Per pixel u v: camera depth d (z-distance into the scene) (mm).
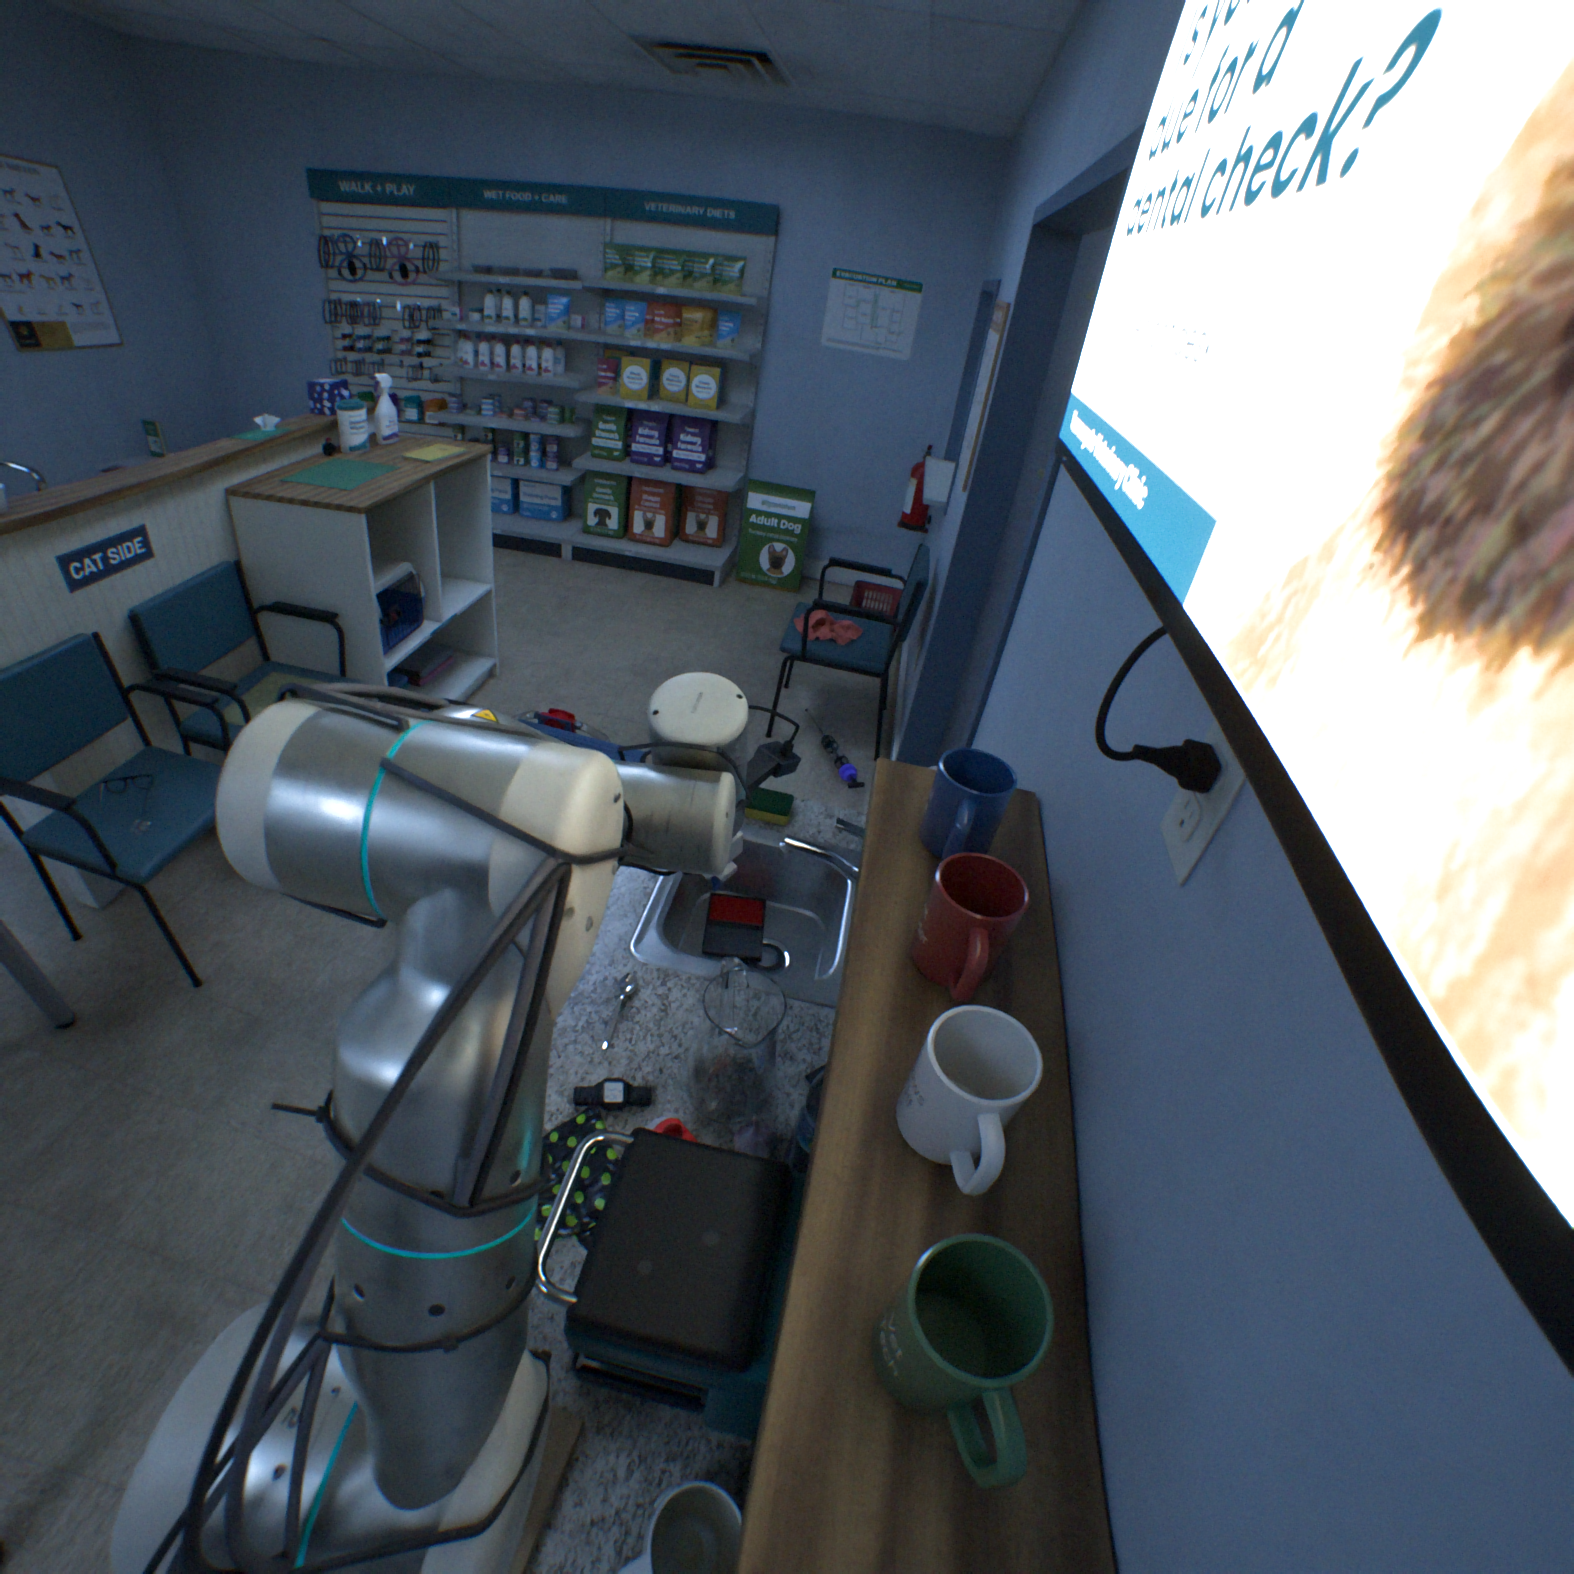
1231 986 401
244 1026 1891
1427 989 181
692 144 3620
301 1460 313
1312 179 325
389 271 4126
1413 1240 235
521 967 326
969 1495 354
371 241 4031
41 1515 1118
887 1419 380
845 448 4444
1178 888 500
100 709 1916
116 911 2108
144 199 4048
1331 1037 305
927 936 649
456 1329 322
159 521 2057
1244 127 417
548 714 2971
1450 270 225
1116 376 631
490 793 315
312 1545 324
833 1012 1158
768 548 4573
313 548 2335
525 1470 367
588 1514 613
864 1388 393
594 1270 550
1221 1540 284
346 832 311
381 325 4421
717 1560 592
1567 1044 143
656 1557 586
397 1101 239
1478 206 219
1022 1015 642
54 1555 1088
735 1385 534
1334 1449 245
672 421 4415
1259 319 359
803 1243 464
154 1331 1310
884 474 4487
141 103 3927
